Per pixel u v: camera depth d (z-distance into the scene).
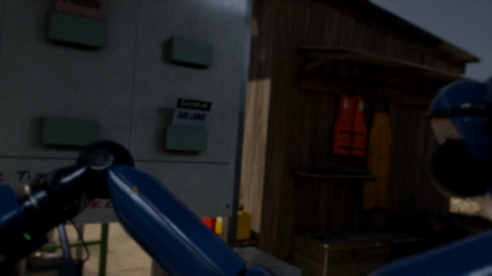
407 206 4.803
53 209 0.509
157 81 1.082
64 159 0.968
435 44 4.825
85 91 0.986
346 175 3.827
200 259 0.491
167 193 0.532
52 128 0.929
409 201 4.819
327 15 3.985
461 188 0.780
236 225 1.247
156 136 1.087
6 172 0.905
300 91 3.847
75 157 0.981
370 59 3.865
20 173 0.920
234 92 1.210
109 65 1.013
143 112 1.065
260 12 3.825
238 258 0.509
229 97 1.202
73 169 0.520
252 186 3.795
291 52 3.768
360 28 4.239
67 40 0.937
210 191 1.183
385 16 4.351
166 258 0.499
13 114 0.907
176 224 0.505
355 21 4.195
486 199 0.798
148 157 1.078
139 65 1.054
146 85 1.066
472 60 5.291
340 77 4.118
